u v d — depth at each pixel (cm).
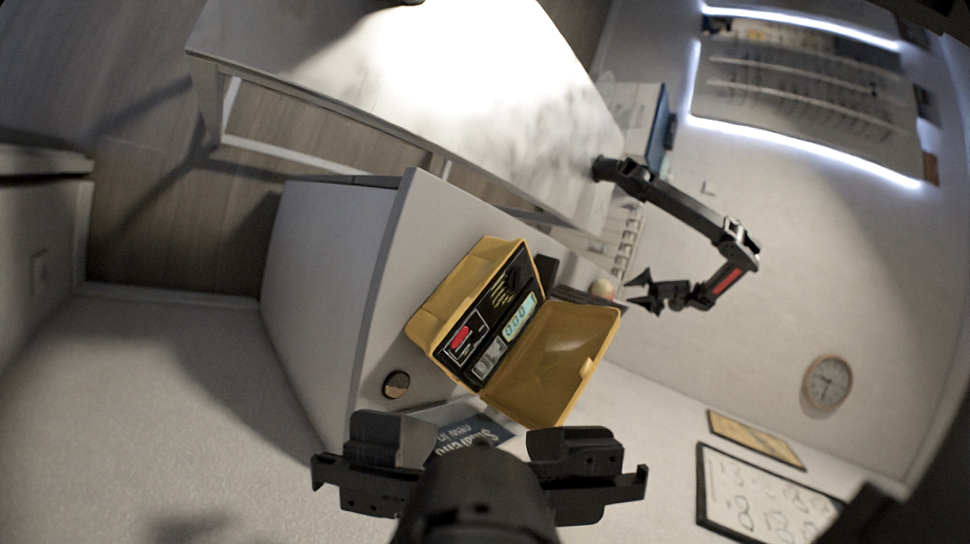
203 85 15.6
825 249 108.2
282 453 34.8
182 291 58.8
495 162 39.7
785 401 114.9
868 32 66.3
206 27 9.4
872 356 87.1
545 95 42.6
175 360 37.3
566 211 60.7
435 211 33.9
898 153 70.5
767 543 35.9
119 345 28.7
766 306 127.1
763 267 129.3
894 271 81.2
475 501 6.9
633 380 149.5
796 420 109.3
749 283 133.5
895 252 80.8
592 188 67.5
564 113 48.5
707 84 139.6
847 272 99.9
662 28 162.9
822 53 83.5
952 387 46.6
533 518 6.8
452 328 33.0
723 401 135.1
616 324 37.6
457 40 27.0
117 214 36.6
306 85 17.9
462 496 7.1
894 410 73.2
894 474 63.9
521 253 39.0
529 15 32.9
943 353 56.0
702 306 74.8
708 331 144.7
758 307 129.7
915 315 71.2
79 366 17.7
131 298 41.2
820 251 110.0
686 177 156.4
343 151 90.8
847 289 99.6
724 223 55.4
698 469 67.5
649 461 69.3
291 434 39.6
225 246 68.3
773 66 104.0
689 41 151.7
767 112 119.1
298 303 50.2
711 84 138.1
